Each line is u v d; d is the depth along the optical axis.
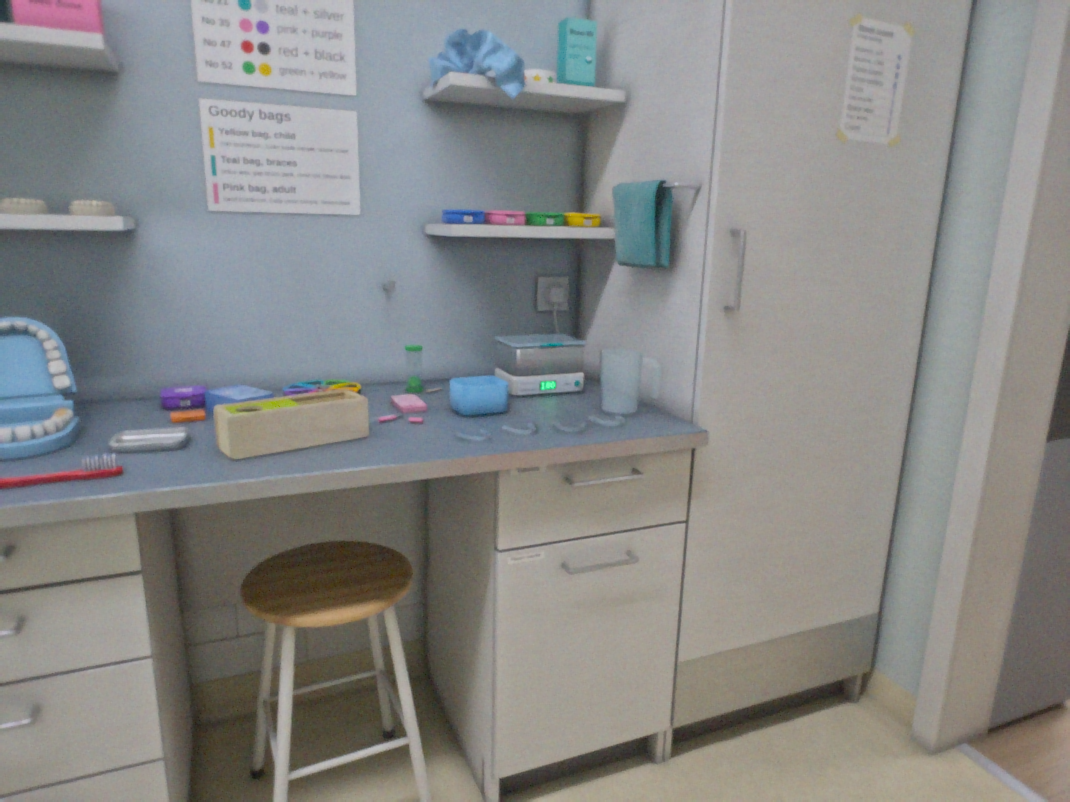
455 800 1.471
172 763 1.217
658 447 1.303
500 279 1.717
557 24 1.630
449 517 1.558
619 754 1.586
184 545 1.551
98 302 1.405
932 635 1.606
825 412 1.510
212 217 1.448
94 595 1.032
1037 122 1.323
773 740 1.666
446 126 1.586
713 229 1.299
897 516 1.687
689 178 1.349
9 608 0.993
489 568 1.326
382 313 1.626
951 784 1.546
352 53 1.477
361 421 1.231
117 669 1.068
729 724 1.703
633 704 1.488
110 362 1.437
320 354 1.593
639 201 1.382
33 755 1.050
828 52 1.308
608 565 1.334
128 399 1.462
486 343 1.740
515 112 1.639
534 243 1.730
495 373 1.647
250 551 1.610
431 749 1.611
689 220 1.358
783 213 1.351
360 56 1.487
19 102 1.287
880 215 1.445
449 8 1.533
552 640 1.369
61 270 1.369
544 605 1.343
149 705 1.099
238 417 1.099
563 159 1.710
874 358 1.530
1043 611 1.666
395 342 1.653
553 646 1.373
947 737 1.636
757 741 1.662
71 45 1.128
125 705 1.085
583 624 1.389
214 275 1.474
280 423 1.143
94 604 1.035
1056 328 1.452
